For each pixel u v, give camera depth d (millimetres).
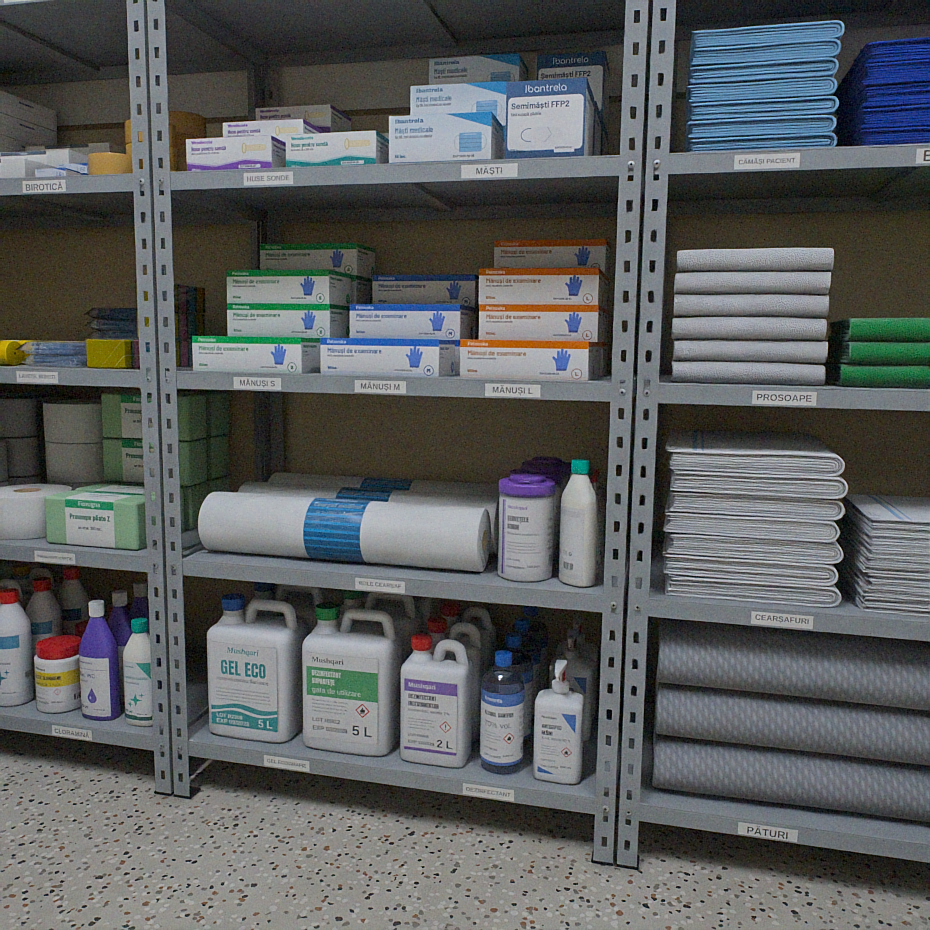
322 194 1841
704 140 1421
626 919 1448
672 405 1939
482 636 1875
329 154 1584
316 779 1895
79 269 2264
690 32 1804
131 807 1771
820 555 1468
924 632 1413
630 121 1418
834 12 1727
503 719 1643
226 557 1756
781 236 1838
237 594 1842
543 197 1838
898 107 1350
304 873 1560
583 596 1545
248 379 1650
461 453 2074
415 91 1656
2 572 2252
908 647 1506
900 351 1389
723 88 1409
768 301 1429
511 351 1546
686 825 1553
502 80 1735
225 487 2129
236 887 1518
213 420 2060
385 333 1751
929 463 1825
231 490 2239
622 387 1480
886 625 1426
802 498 1461
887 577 1444
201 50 2010
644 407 1473
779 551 1483
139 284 1677
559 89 1467
